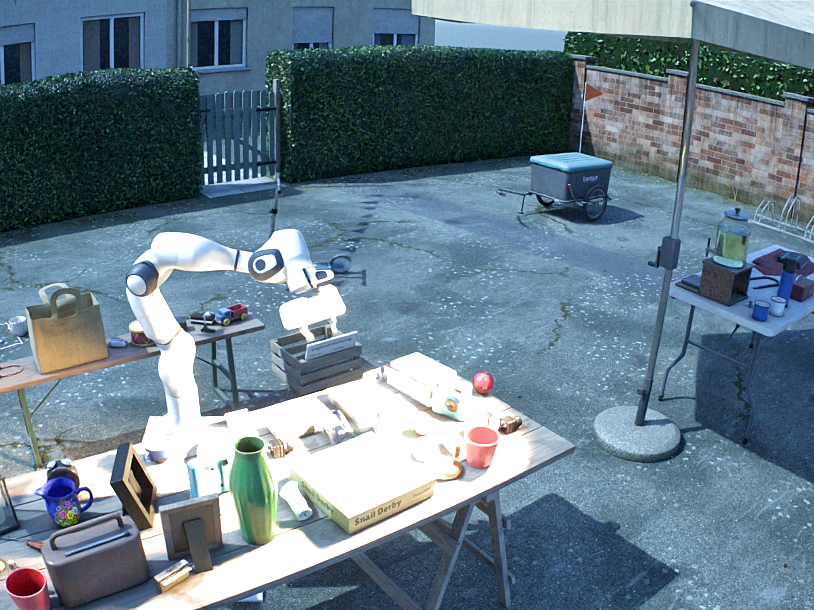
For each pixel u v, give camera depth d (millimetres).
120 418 3553
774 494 3034
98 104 6724
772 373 4228
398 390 2509
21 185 6477
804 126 7756
